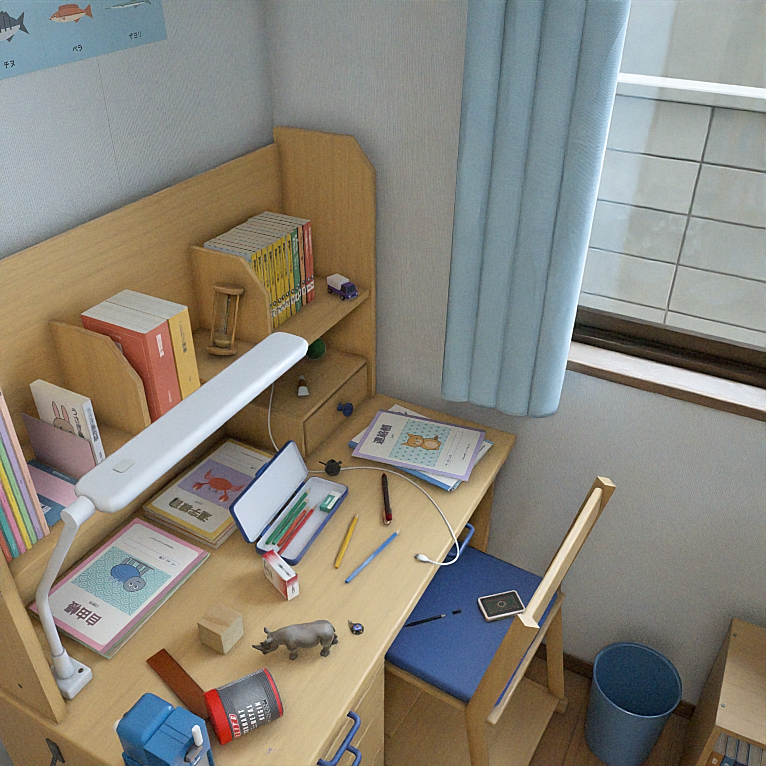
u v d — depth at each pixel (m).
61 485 1.065
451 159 1.421
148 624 1.216
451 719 1.794
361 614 1.237
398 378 1.760
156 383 1.115
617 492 1.619
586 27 1.060
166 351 1.116
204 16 1.309
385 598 1.265
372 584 1.291
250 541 1.340
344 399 1.659
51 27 1.046
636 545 1.665
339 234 1.579
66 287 1.147
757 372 1.431
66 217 1.162
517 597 1.591
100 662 1.154
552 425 1.614
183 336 1.141
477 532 1.821
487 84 1.161
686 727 1.833
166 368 1.126
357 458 1.582
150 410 1.151
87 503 0.824
